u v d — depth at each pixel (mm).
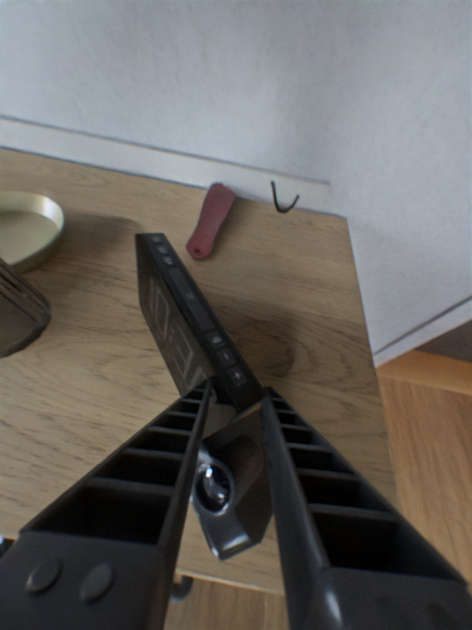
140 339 220
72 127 347
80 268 258
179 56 265
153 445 78
